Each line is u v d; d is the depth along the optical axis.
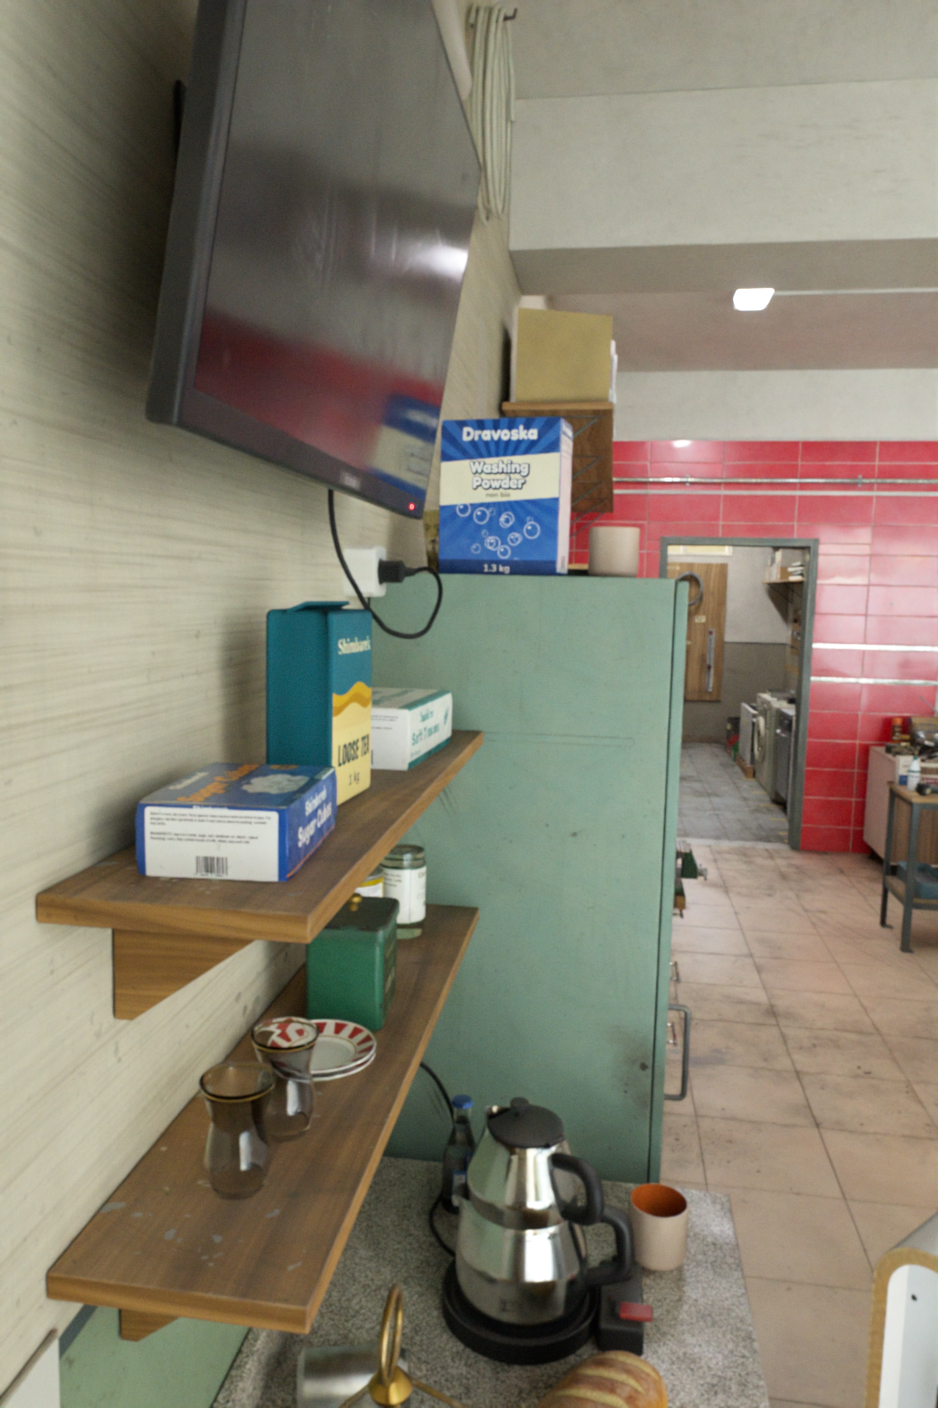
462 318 2.312
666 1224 1.305
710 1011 4.269
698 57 2.829
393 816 0.902
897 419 6.628
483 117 2.158
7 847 0.626
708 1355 1.178
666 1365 1.161
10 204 0.603
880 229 2.971
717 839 7.291
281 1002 1.142
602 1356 1.084
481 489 1.513
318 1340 1.188
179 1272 0.690
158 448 0.810
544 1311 1.167
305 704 0.907
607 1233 1.398
